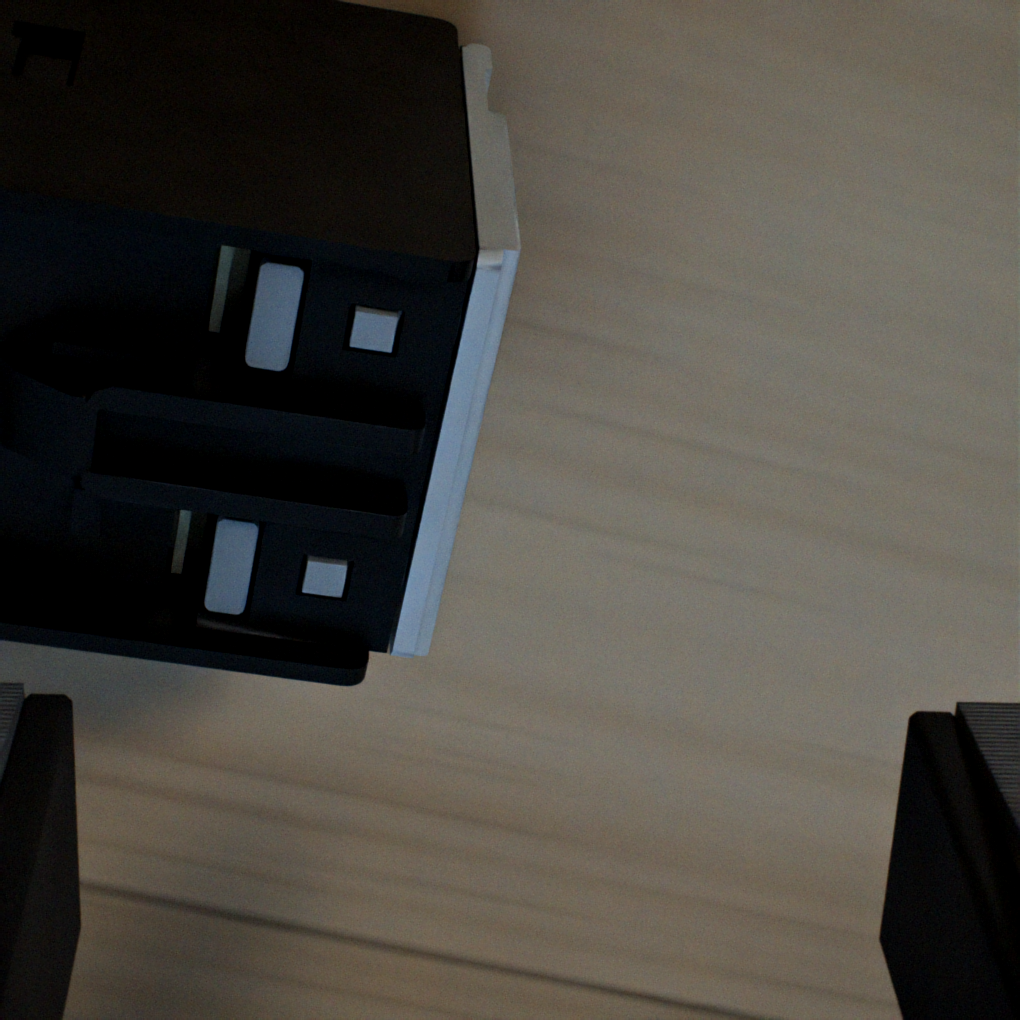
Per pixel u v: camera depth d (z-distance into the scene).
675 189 0.151
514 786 0.177
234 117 0.127
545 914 0.184
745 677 0.172
